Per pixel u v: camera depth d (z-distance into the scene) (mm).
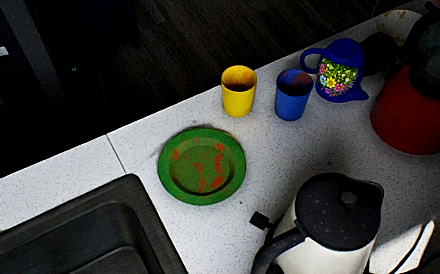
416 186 948
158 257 868
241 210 921
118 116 2173
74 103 1787
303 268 732
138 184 950
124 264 1058
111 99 2229
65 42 2155
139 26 2499
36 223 909
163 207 926
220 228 900
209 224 905
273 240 674
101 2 2090
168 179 940
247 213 917
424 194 939
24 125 1682
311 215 676
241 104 1001
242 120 1041
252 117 1045
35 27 1371
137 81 2289
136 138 1017
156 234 893
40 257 953
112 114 1972
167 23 2510
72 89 1932
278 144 1005
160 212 920
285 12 2547
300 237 677
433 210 920
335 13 2536
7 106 1585
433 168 971
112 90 2259
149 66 2343
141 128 1031
